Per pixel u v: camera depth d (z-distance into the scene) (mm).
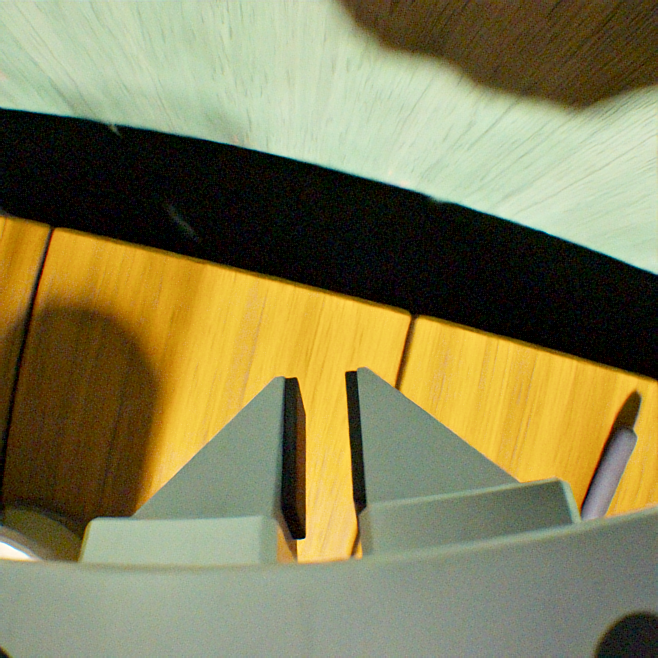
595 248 259
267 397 88
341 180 269
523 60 126
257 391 219
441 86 154
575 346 631
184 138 254
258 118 213
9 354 212
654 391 231
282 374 219
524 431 226
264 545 62
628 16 93
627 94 123
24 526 175
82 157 321
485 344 225
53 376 213
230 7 134
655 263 249
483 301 503
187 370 217
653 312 349
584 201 206
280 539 66
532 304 452
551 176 194
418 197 265
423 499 64
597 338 529
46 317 213
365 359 222
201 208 403
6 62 185
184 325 217
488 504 61
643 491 229
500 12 109
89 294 215
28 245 213
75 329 214
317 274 596
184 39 156
